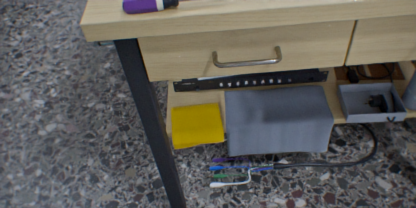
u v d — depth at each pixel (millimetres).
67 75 1576
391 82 1052
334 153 1222
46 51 1702
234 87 1124
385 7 542
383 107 995
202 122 1026
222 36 593
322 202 1105
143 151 1276
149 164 1237
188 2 556
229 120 1024
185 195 1149
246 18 543
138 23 539
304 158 1216
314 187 1141
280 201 1116
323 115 1018
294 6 533
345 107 1005
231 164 1217
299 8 535
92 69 1593
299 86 1085
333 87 1101
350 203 1097
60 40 1754
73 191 1184
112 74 1563
